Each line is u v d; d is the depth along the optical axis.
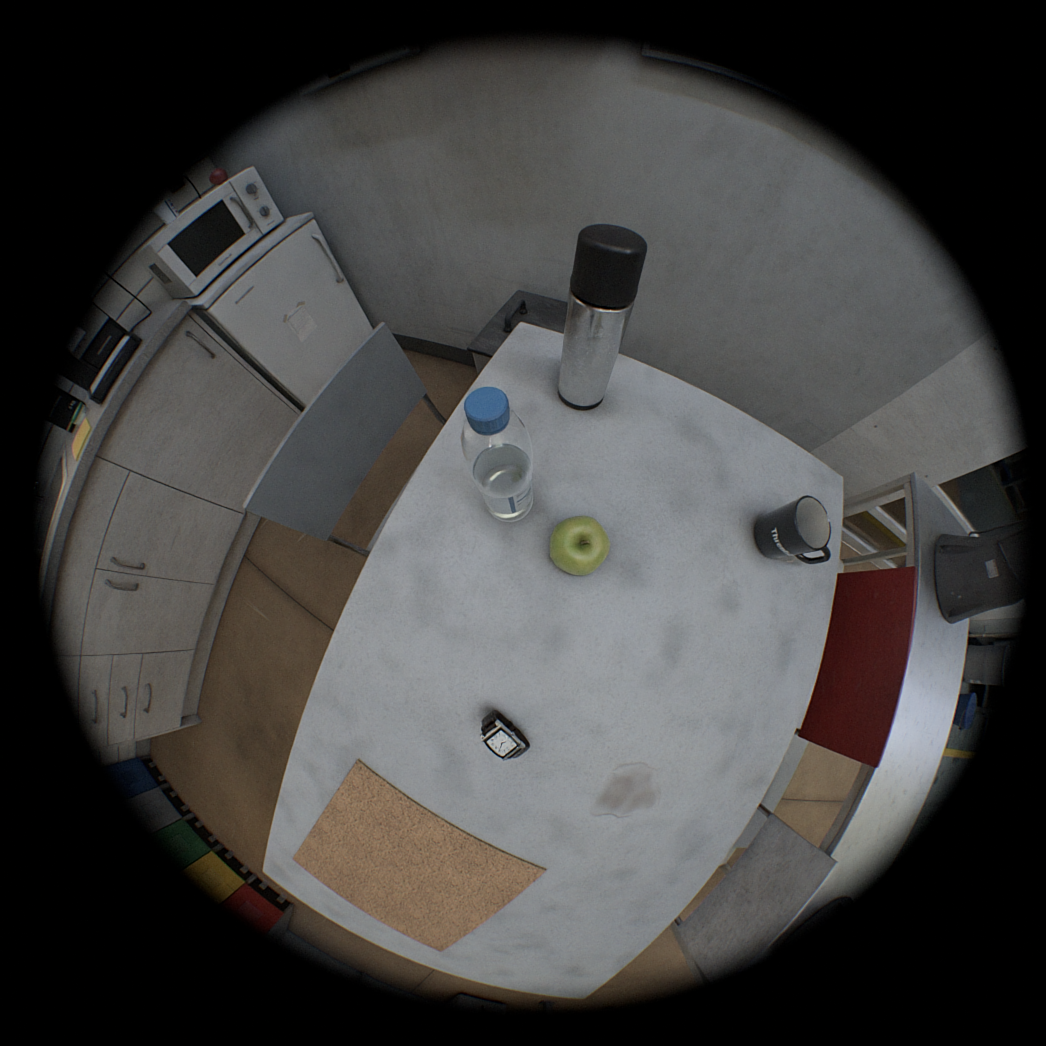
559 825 0.294
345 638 0.361
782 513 0.336
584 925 0.229
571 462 0.426
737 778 0.302
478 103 0.278
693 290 0.595
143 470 0.512
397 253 0.795
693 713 0.335
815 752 0.867
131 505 0.493
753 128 0.179
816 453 0.830
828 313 0.429
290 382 0.967
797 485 0.421
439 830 0.286
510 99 0.264
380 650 0.358
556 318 0.766
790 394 0.705
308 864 0.242
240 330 0.646
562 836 0.289
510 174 0.456
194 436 0.671
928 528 0.370
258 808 0.774
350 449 0.505
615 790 0.309
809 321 0.480
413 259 0.811
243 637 1.019
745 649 0.356
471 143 0.383
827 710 0.391
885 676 0.304
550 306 0.782
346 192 0.544
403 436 1.266
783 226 0.327
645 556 0.392
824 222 0.264
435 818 0.292
